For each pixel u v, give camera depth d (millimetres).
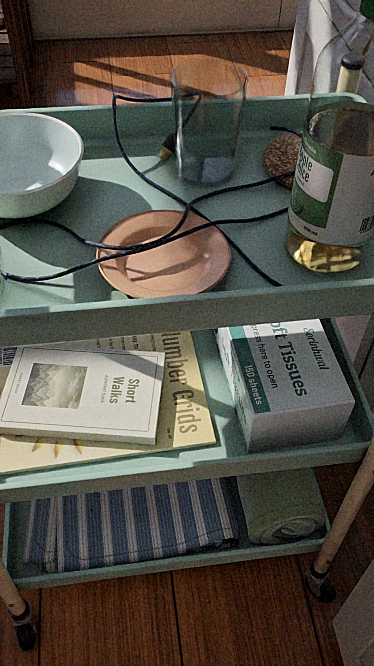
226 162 620
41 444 686
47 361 741
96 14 2078
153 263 516
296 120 649
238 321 476
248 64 2047
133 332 469
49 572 860
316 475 1091
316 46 1004
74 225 553
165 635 918
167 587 962
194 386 741
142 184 594
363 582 735
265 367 675
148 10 2091
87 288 503
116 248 500
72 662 893
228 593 959
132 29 2130
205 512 879
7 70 1722
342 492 1071
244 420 679
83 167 609
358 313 489
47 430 680
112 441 688
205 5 2104
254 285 509
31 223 553
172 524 891
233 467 657
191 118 630
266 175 607
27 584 827
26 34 1923
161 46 2113
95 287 504
